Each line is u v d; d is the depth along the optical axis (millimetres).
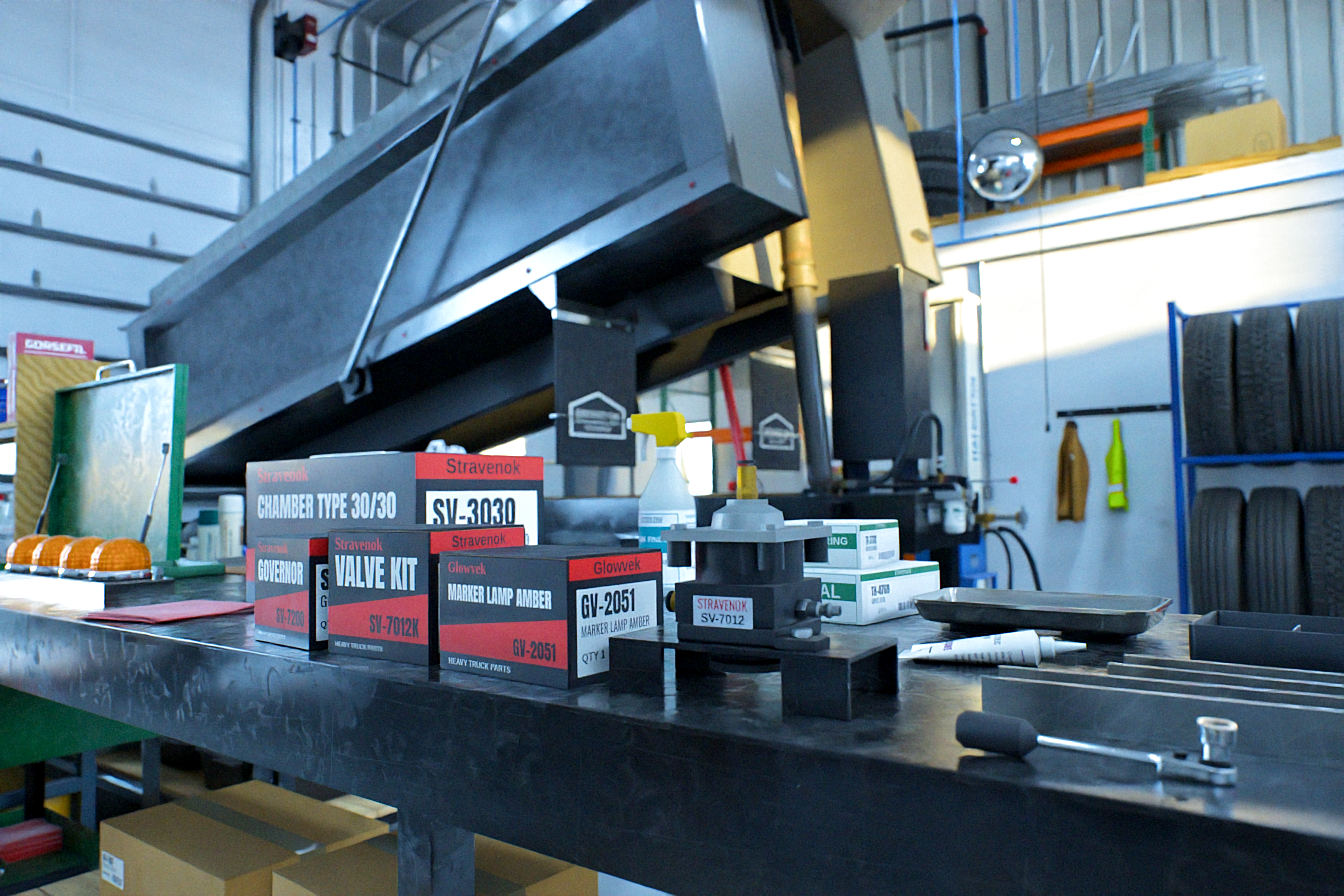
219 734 984
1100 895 454
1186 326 5987
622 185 4263
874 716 620
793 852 559
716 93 3873
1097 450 7080
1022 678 625
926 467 6308
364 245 5494
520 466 1334
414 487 1180
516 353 5596
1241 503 5872
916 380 4851
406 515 1187
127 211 8424
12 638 1363
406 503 1188
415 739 782
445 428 6132
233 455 6916
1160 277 6847
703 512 4772
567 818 673
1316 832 400
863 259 5328
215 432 6331
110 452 2554
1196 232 6711
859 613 1046
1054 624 917
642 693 699
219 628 1114
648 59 4187
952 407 6209
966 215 7920
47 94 7989
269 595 992
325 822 1660
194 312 6774
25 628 1332
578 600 734
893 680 688
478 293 4704
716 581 676
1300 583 5458
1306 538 5452
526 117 4668
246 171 9296
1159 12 8795
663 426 1418
